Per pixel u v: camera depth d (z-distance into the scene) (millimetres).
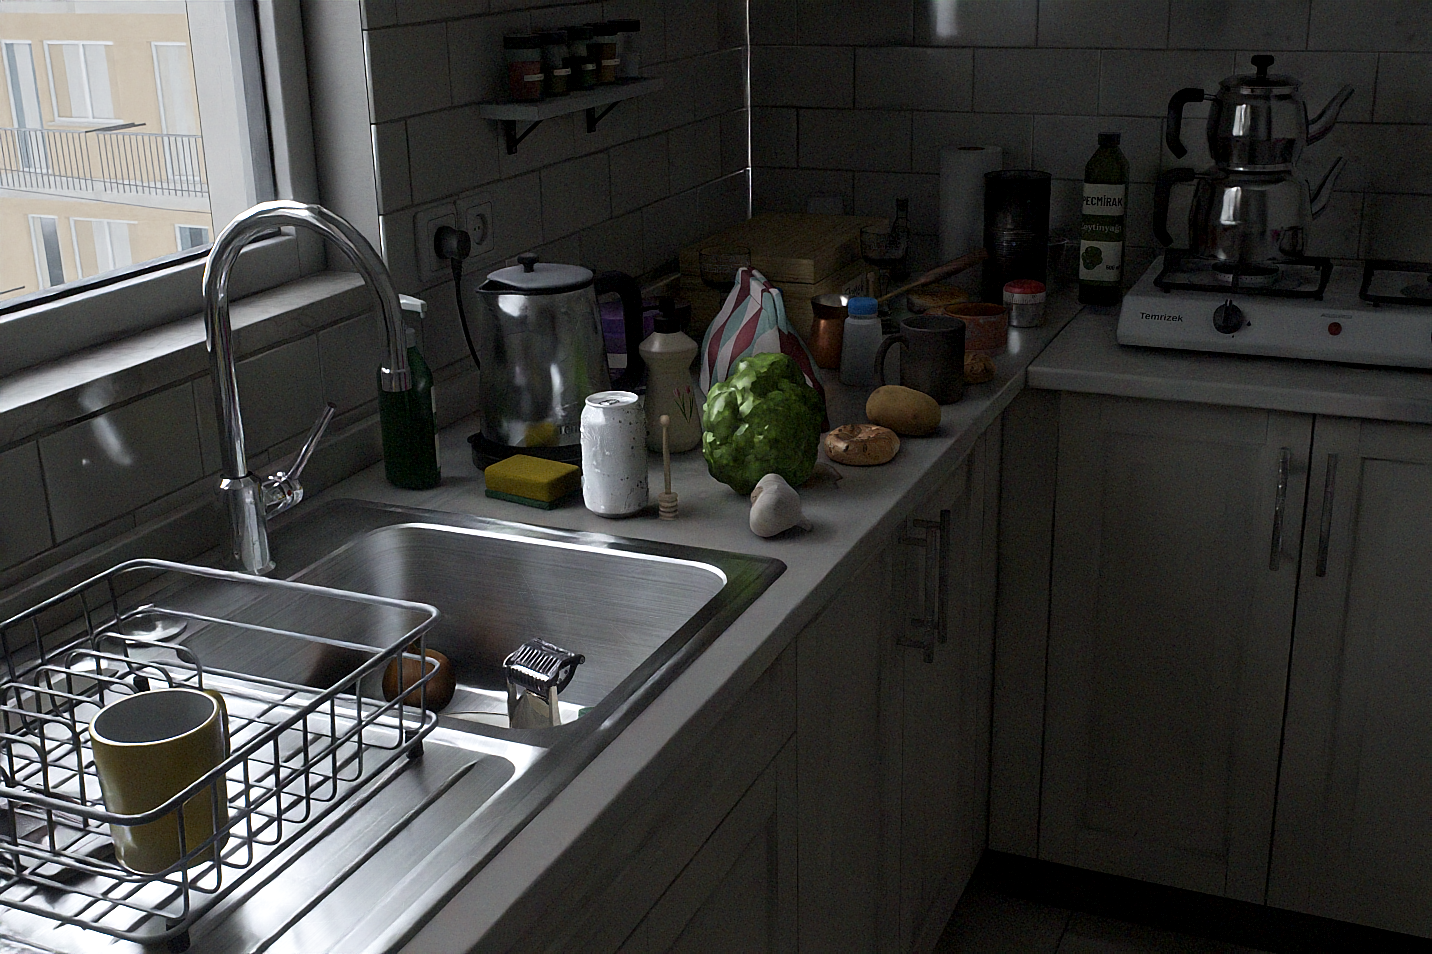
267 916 1048
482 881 1073
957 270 2225
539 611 1666
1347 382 2120
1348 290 2281
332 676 1632
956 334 2040
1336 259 2539
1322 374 2158
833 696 1746
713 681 1343
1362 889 2306
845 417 2025
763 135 2851
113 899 1025
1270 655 2254
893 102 2741
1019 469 2318
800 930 1727
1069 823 2458
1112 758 2398
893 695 1956
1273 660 2255
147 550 1564
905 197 2783
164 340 1642
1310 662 2235
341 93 1868
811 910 1755
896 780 2011
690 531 1667
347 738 1126
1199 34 2517
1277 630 2240
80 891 1035
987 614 2365
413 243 1956
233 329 1680
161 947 1019
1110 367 2213
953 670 2220
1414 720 2203
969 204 2592
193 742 1026
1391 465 2121
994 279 2532
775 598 1501
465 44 2012
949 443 1918
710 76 2683
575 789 1183
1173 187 2602
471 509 1743
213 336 1498
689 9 2582
